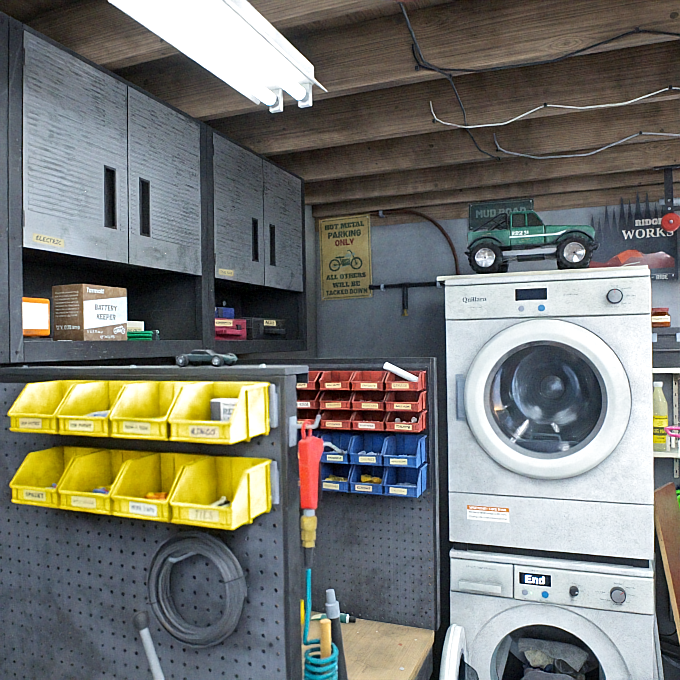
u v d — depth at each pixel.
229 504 0.950
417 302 3.220
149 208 1.626
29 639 1.154
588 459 2.025
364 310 3.332
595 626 2.074
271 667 0.955
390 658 1.688
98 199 1.453
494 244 2.269
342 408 1.849
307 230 3.346
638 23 1.414
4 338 1.210
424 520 1.862
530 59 1.521
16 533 1.163
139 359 2.041
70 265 1.693
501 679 2.356
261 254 2.190
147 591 0.992
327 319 3.414
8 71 1.224
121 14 1.481
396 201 3.221
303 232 2.521
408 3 1.588
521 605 2.165
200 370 1.001
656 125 2.122
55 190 1.334
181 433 0.870
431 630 1.851
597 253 2.874
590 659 2.589
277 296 2.576
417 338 3.221
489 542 2.201
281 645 0.948
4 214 1.213
